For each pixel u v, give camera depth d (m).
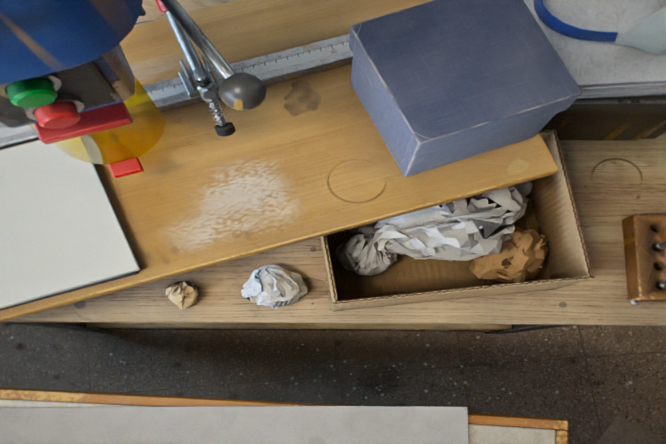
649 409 1.708
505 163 0.716
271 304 0.886
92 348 1.735
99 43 0.396
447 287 0.909
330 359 1.730
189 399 0.837
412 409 0.832
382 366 1.727
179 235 0.701
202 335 1.742
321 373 1.723
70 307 0.908
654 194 0.938
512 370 1.725
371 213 0.705
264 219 0.704
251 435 0.826
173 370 1.725
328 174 0.713
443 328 1.613
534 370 1.725
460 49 0.606
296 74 0.725
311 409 0.832
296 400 1.711
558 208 0.841
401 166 0.702
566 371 1.725
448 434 0.827
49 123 0.474
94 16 0.372
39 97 0.434
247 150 0.718
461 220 0.797
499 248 0.837
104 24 0.384
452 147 0.650
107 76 0.476
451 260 0.839
